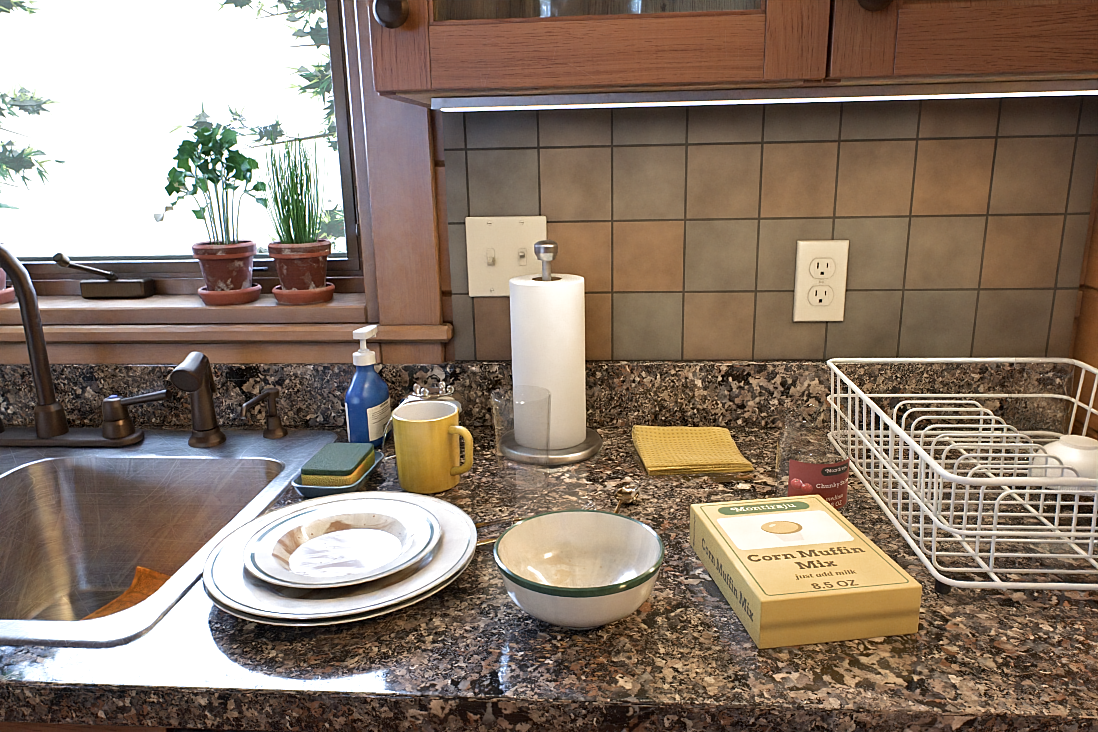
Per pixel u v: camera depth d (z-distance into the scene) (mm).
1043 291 1116
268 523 831
